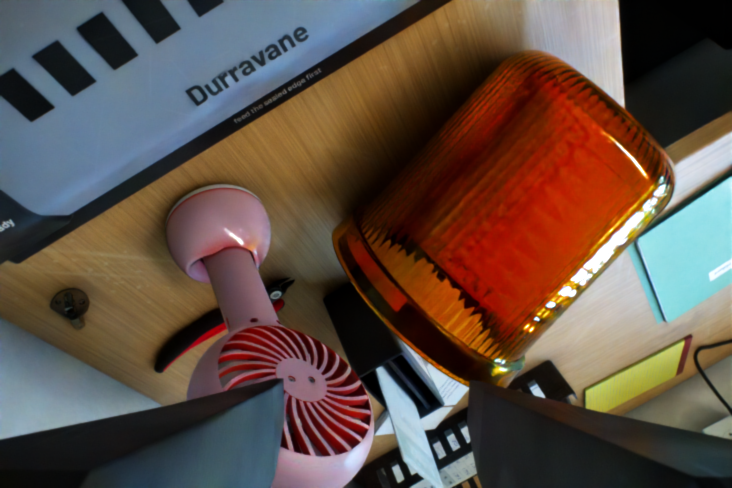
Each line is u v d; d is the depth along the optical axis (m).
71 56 0.255
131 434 0.075
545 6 0.415
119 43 0.258
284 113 0.399
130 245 0.428
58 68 0.256
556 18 0.425
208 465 0.088
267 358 0.326
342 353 0.619
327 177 0.450
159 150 0.312
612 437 0.077
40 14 0.243
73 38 0.251
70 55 0.254
